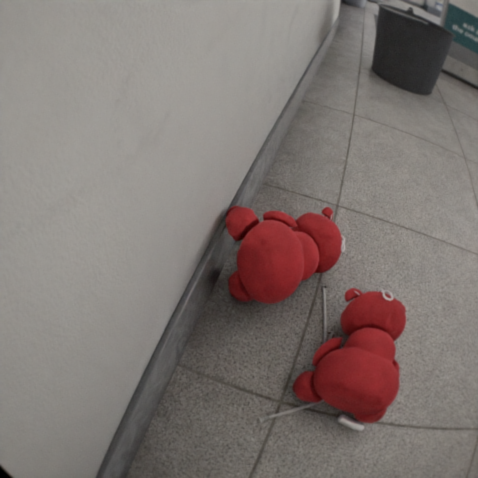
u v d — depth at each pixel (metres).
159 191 0.219
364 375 0.255
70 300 0.148
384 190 0.552
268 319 0.399
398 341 0.376
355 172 0.578
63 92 0.102
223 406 0.326
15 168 0.091
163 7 0.137
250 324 0.394
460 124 0.768
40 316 0.124
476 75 0.999
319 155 0.604
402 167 0.599
